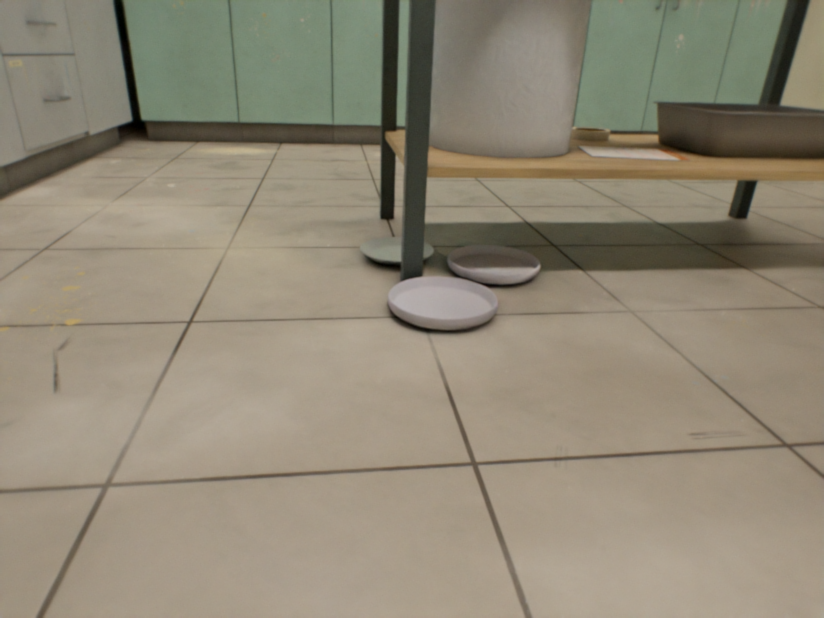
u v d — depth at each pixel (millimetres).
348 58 2656
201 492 592
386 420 720
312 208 1677
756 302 1125
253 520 559
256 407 736
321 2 2546
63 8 1959
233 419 710
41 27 1805
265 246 1339
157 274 1151
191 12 2498
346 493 598
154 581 492
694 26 2795
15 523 545
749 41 2860
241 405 739
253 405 740
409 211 1060
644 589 502
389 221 1576
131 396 749
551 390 799
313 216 1596
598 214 1730
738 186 1720
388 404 753
